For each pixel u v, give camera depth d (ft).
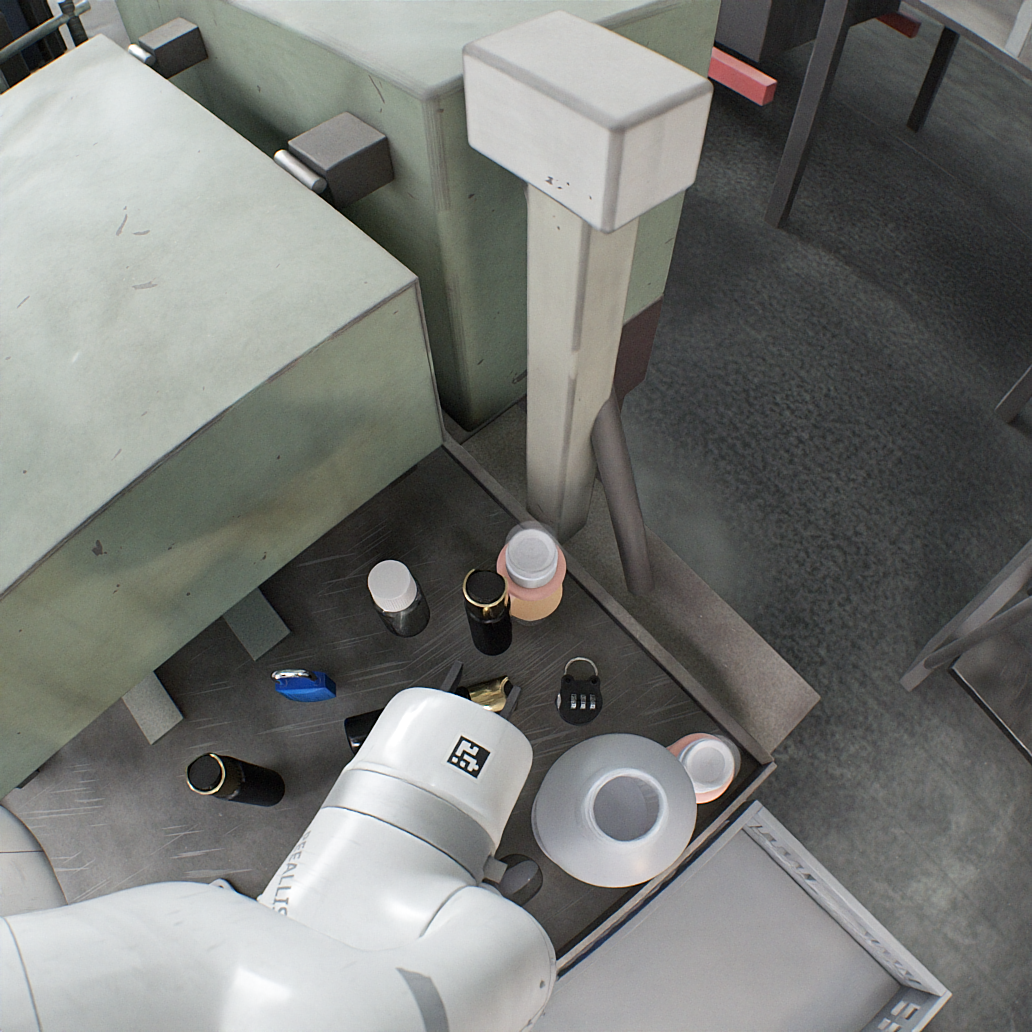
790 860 2.587
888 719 5.039
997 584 4.583
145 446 1.147
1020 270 7.026
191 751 1.845
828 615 5.412
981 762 4.825
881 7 6.634
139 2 1.985
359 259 1.300
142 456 1.139
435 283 1.752
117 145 1.535
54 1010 0.370
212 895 0.640
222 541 1.435
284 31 1.405
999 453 5.980
